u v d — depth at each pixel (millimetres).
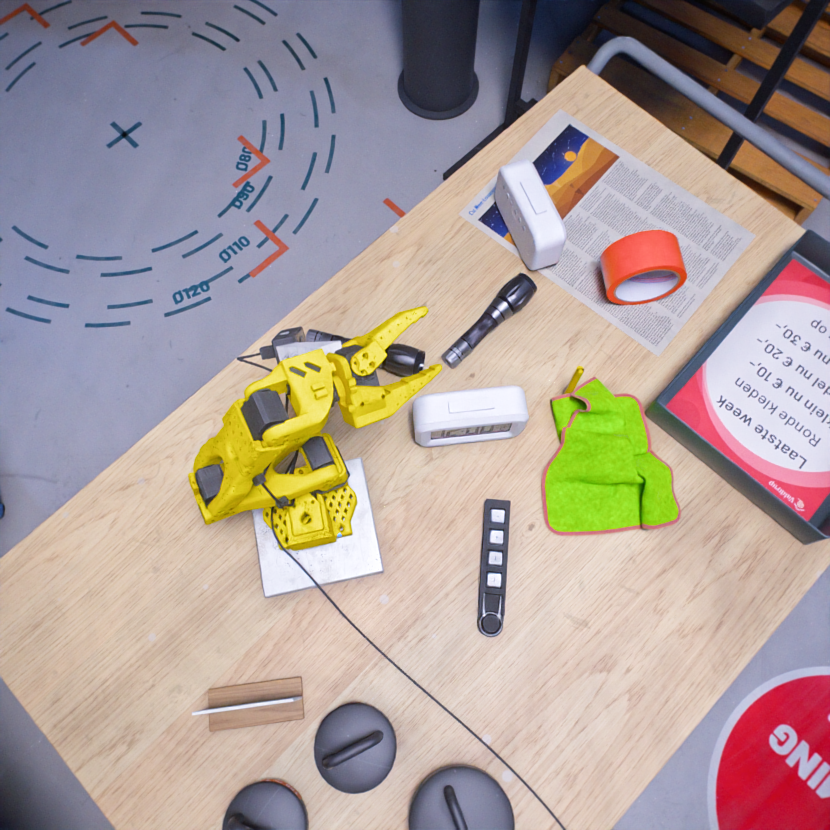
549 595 849
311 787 786
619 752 795
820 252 959
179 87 2141
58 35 2208
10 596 853
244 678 822
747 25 2193
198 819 777
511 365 941
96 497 890
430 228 1008
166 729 806
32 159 2063
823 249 952
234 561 864
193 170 2047
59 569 862
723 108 1032
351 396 611
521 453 904
